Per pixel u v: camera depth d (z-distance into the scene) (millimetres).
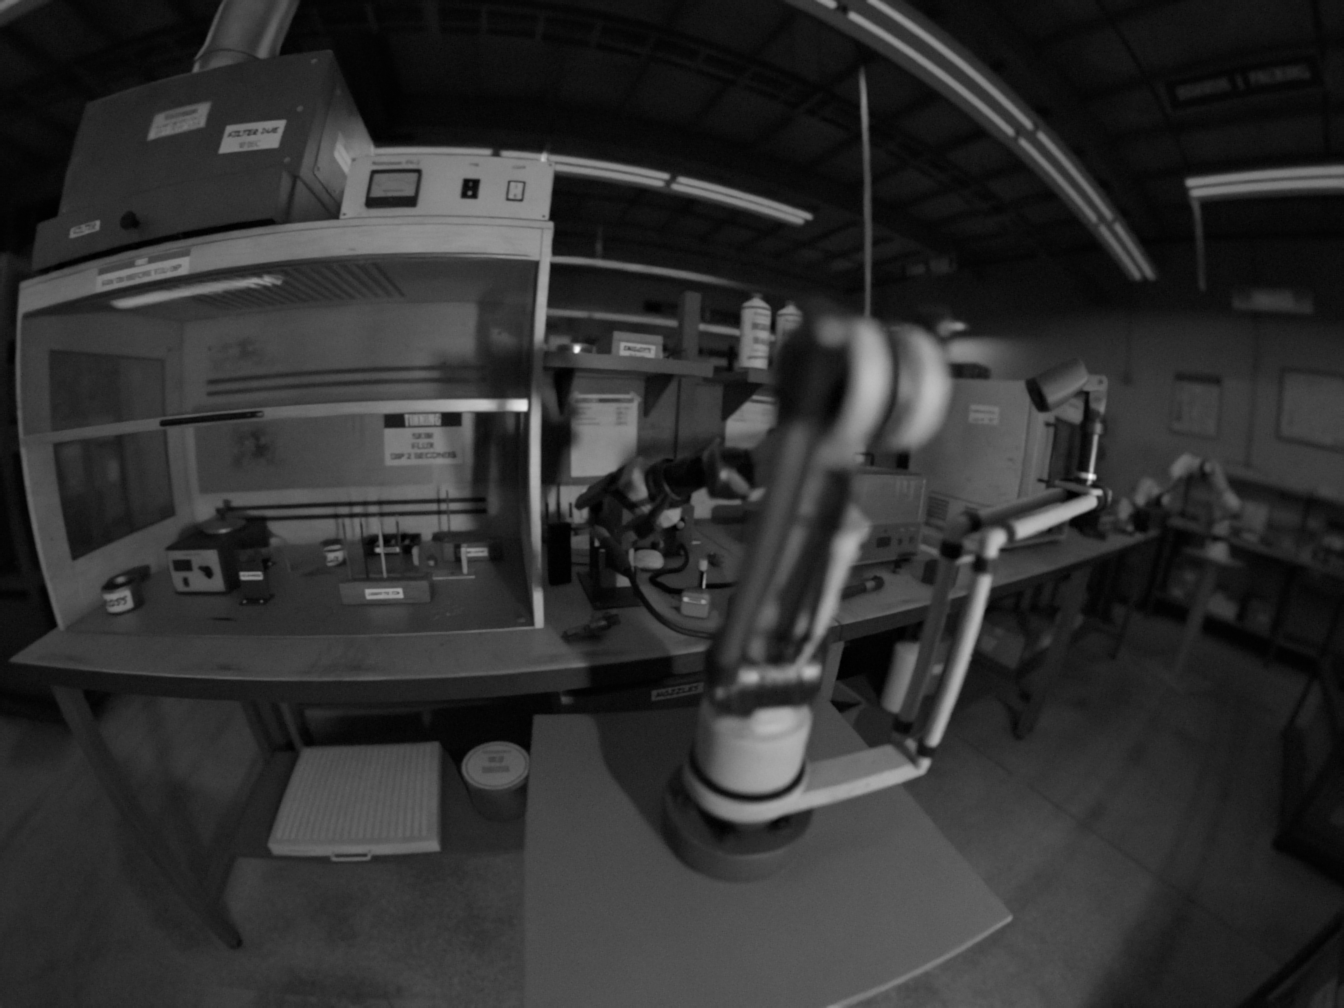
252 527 719
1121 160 1793
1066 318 3636
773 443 198
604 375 1265
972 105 1345
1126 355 3059
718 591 883
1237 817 715
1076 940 620
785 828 362
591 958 259
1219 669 1700
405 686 503
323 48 1426
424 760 1111
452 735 1535
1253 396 1881
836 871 350
